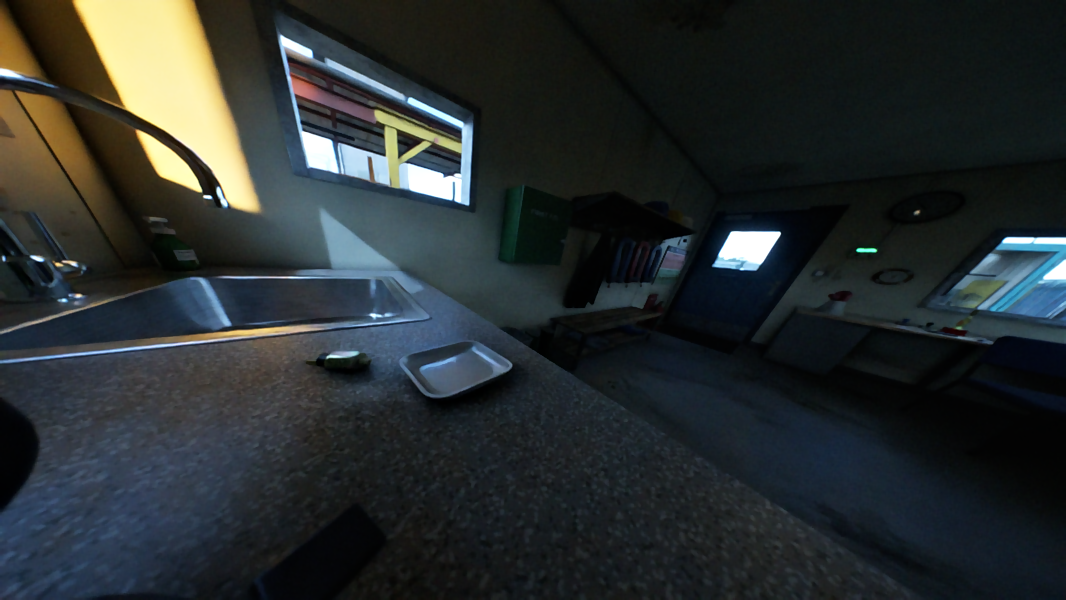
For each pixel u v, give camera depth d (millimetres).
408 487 127
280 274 632
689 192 2220
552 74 969
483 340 338
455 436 164
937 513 866
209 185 340
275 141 617
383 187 794
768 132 1472
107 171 501
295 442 146
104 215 480
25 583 82
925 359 1856
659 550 111
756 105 1252
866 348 2068
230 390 184
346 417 170
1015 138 1284
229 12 503
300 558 74
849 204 2034
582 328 1573
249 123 581
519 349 321
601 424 192
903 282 1877
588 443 171
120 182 515
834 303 2034
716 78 1107
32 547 90
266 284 581
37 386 167
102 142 484
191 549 94
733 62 1014
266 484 121
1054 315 1499
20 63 391
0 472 69
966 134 1295
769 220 2464
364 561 76
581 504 128
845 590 104
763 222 2501
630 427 193
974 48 850
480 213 1052
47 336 259
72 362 196
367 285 718
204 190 340
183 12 475
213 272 570
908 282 1868
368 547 79
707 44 947
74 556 89
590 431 183
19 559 87
